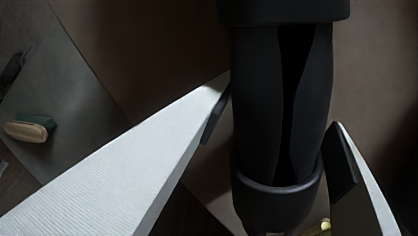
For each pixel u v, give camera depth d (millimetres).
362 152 124
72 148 604
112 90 108
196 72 102
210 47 96
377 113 109
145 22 90
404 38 85
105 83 106
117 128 556
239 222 162
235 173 69
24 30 901
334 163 60
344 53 93
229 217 159
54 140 592
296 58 65
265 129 52
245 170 69
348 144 60
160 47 96
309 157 57
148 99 110
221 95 58
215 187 141
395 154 125
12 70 949
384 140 119
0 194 856
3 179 917
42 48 442
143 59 99
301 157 55
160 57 99
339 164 57
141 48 96
